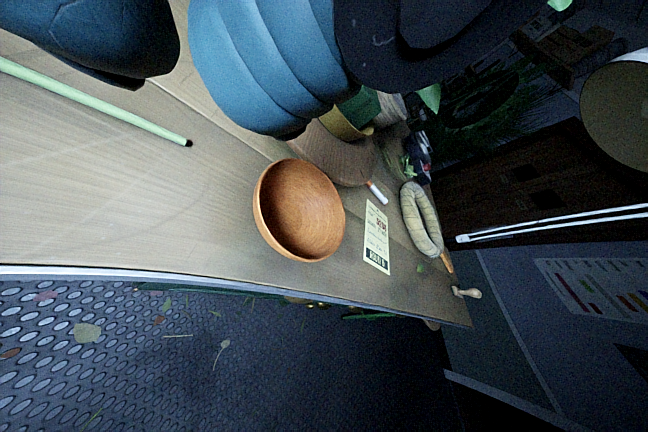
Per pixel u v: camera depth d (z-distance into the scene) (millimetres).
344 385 1224
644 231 1929
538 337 1984
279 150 256
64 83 140
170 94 181
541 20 3249
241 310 918
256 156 224
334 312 1341
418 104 4585
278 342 999
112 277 130
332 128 300
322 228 234
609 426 1720
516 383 1971
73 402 619
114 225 129
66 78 142
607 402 1744
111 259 124
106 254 123
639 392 1704
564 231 2212
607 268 1938
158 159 155
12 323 598
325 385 1128
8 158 118
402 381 1670
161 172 153
